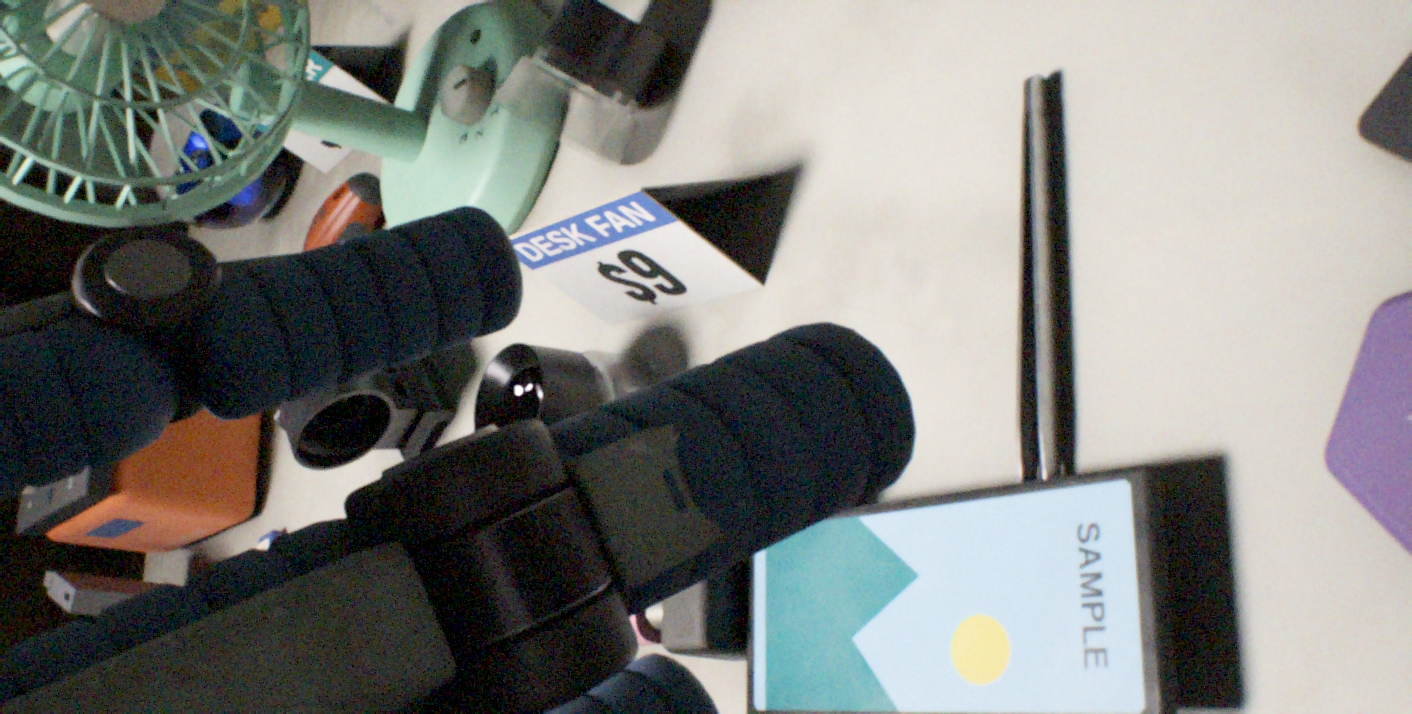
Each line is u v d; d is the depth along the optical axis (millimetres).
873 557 335
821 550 349
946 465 342
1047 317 321
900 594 326
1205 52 305
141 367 138
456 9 623
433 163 560
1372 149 270
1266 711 266
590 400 424
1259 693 268
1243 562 276
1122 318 310
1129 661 274
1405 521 230
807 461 104
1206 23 306
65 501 669
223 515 684
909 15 384
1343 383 266
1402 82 262
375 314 149
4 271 1336
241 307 143
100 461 140
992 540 307
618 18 451
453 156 547
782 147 418
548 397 417
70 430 135
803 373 107
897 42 386
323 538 91
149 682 78
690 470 100
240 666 80
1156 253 306
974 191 352
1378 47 273
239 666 80
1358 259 268
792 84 420
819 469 105
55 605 1755
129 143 461
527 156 523
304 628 82
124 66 464
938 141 366
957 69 365
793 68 421
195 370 147
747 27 444
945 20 372
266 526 687
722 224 434
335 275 148
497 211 531
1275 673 266
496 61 534
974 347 342
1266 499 274
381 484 88
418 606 85
